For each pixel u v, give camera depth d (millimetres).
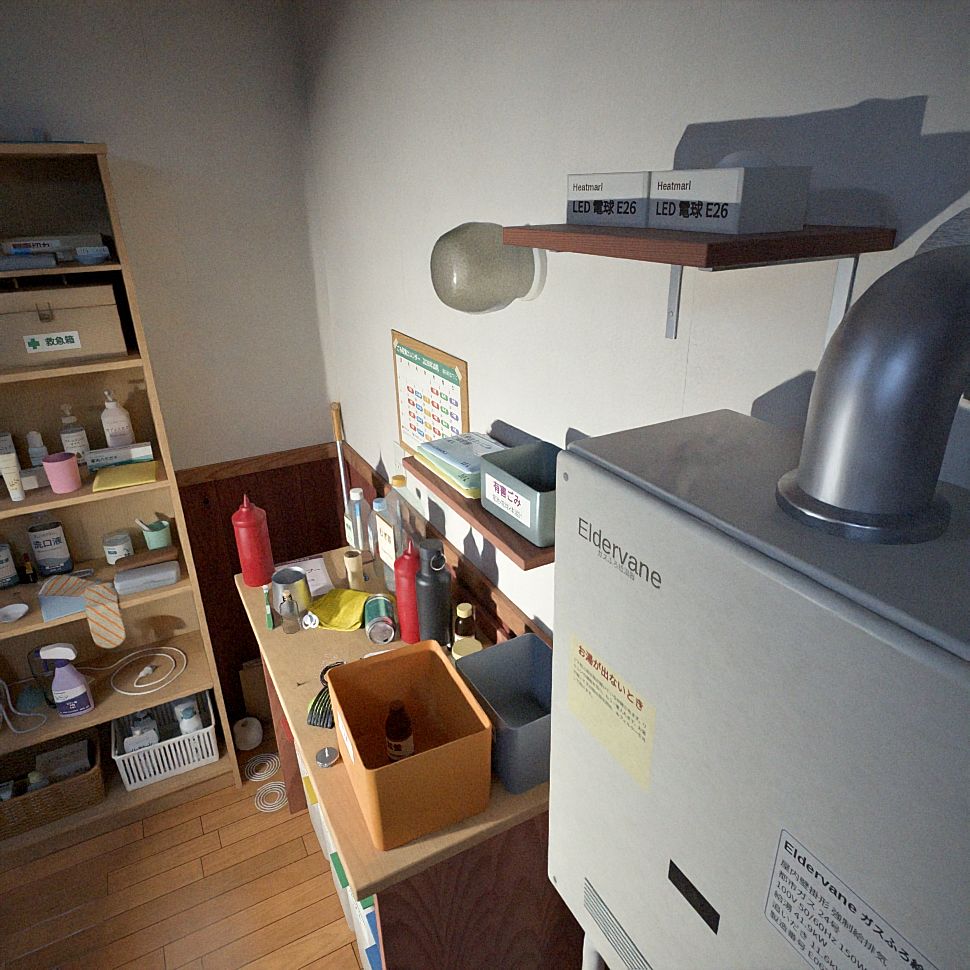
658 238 535
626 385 945
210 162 1882
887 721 393
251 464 2202
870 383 445
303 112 1948
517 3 987
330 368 2236
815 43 613
